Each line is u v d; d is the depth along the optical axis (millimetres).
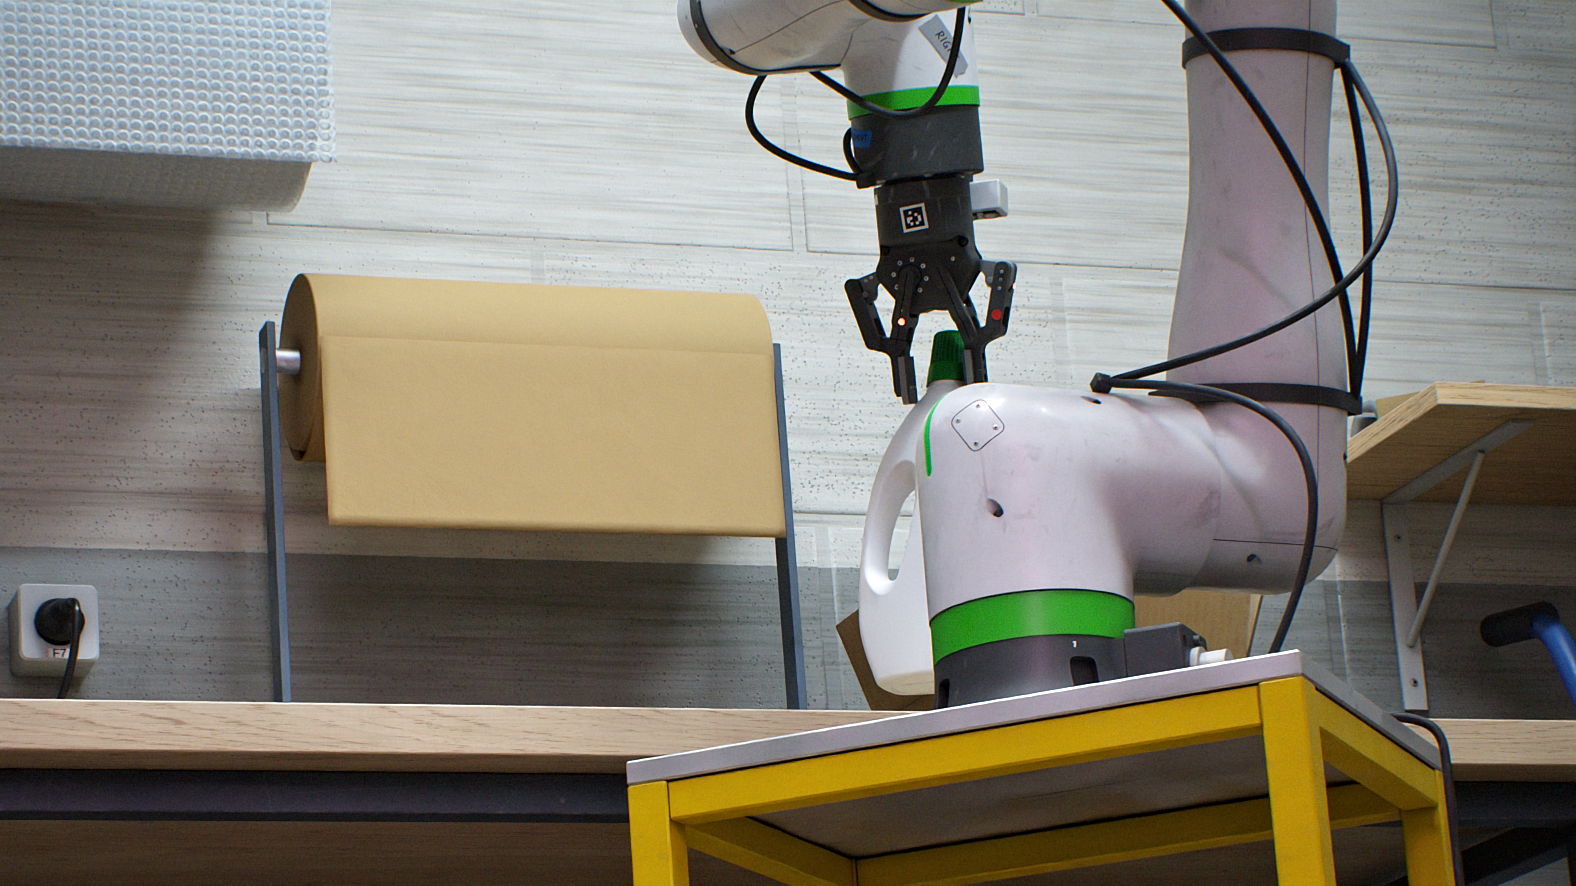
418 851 3127
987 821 2806
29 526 3453
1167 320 3841
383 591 3535
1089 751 2499
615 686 3579
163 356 3528
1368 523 3852
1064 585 2653
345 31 3658
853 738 2565
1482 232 3974
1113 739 2493
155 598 3471
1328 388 2768
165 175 3359
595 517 3424
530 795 2885
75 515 3468
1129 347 3822
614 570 3606
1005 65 3858
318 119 3342
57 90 3224
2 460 3460
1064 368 3797
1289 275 2768
